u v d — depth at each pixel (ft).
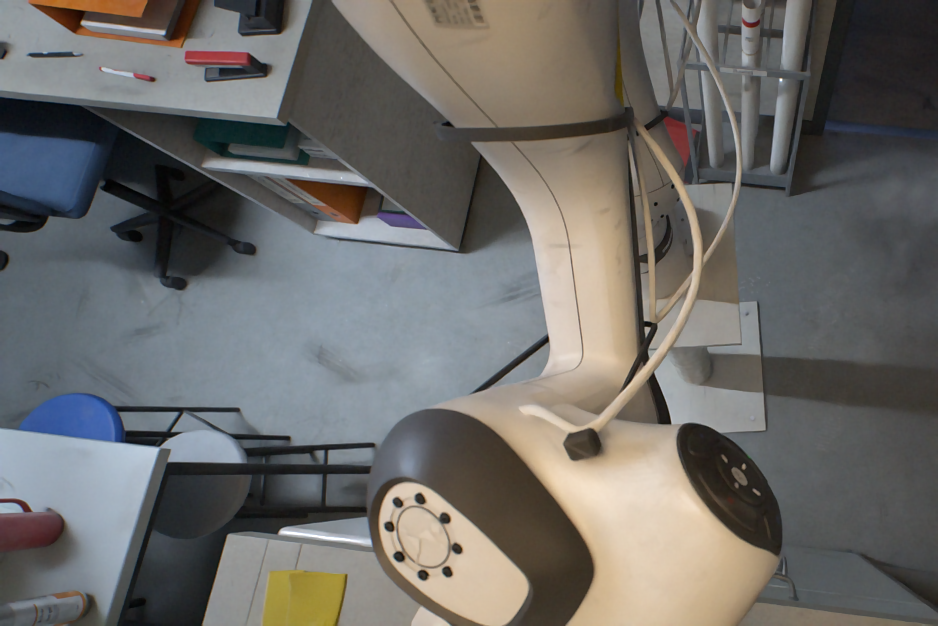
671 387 5.509
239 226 5.948
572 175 0.711
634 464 0.573
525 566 0.523
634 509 0.553
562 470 0.570
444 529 0.536
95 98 3.488
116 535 2.981
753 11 3.786
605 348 0.894
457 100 0.578
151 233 5.947
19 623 2.610
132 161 6.112
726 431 5.419
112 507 3.009
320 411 5.556
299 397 5.586
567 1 0.498
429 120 4.993
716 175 5.694
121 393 5.620
